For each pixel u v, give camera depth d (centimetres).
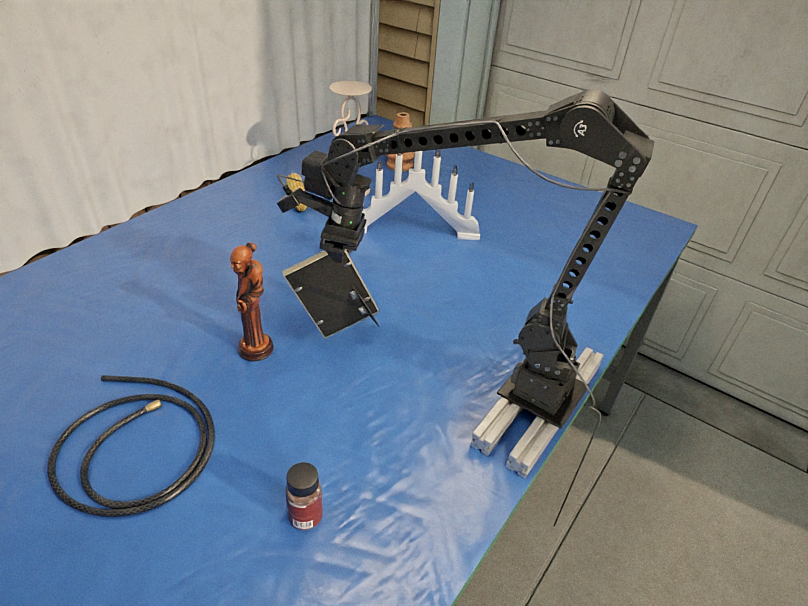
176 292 139.5
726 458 218.4
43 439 104.8
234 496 97.9
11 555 88.1
